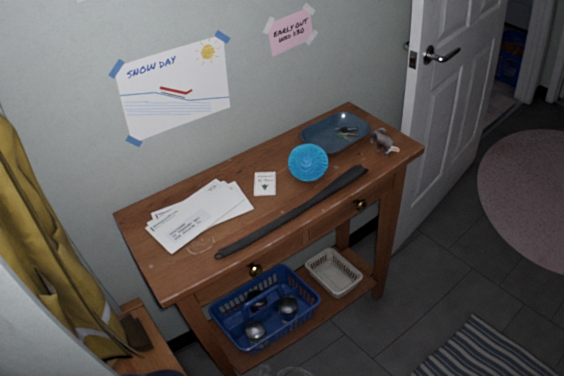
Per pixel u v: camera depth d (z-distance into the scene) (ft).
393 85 4.633
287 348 4.298
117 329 2.125
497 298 4.675
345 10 3.653
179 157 3.145
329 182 3.154
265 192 3.068
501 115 8.347
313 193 3.057
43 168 2.367
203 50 2.895
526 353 3.819
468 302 4.695
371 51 4.129
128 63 2.543
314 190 3.084
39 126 2.251
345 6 3.632
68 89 2.315
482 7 4.719
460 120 5.490
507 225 5.741
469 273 5.105
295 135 3.677
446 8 3.882
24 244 1.498
